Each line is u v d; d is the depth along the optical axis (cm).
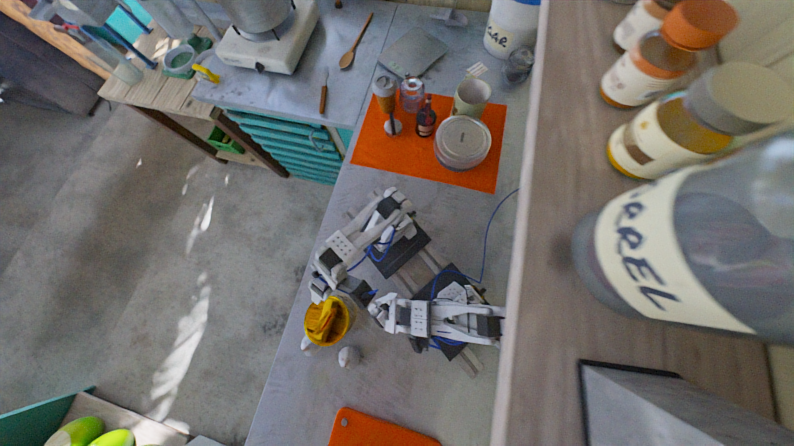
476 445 56.1
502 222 71.3
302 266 160.4
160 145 198.3
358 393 60.8
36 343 156.9
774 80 19.8
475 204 73.5
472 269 67.9
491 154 78.1
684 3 23.5
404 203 45.6
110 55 211.6
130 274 166.8
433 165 78.3
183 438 128.3
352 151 82.0
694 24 22.7
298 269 160.0
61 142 206.1
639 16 30.5
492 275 67.1
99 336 155.7
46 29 168.5
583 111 32.4
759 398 22.2
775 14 28.8
